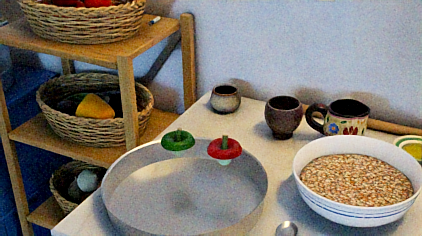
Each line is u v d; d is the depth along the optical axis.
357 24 1.337
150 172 1.265
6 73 1.747
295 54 1.445
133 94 1.349
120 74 1.327
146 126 1.584
